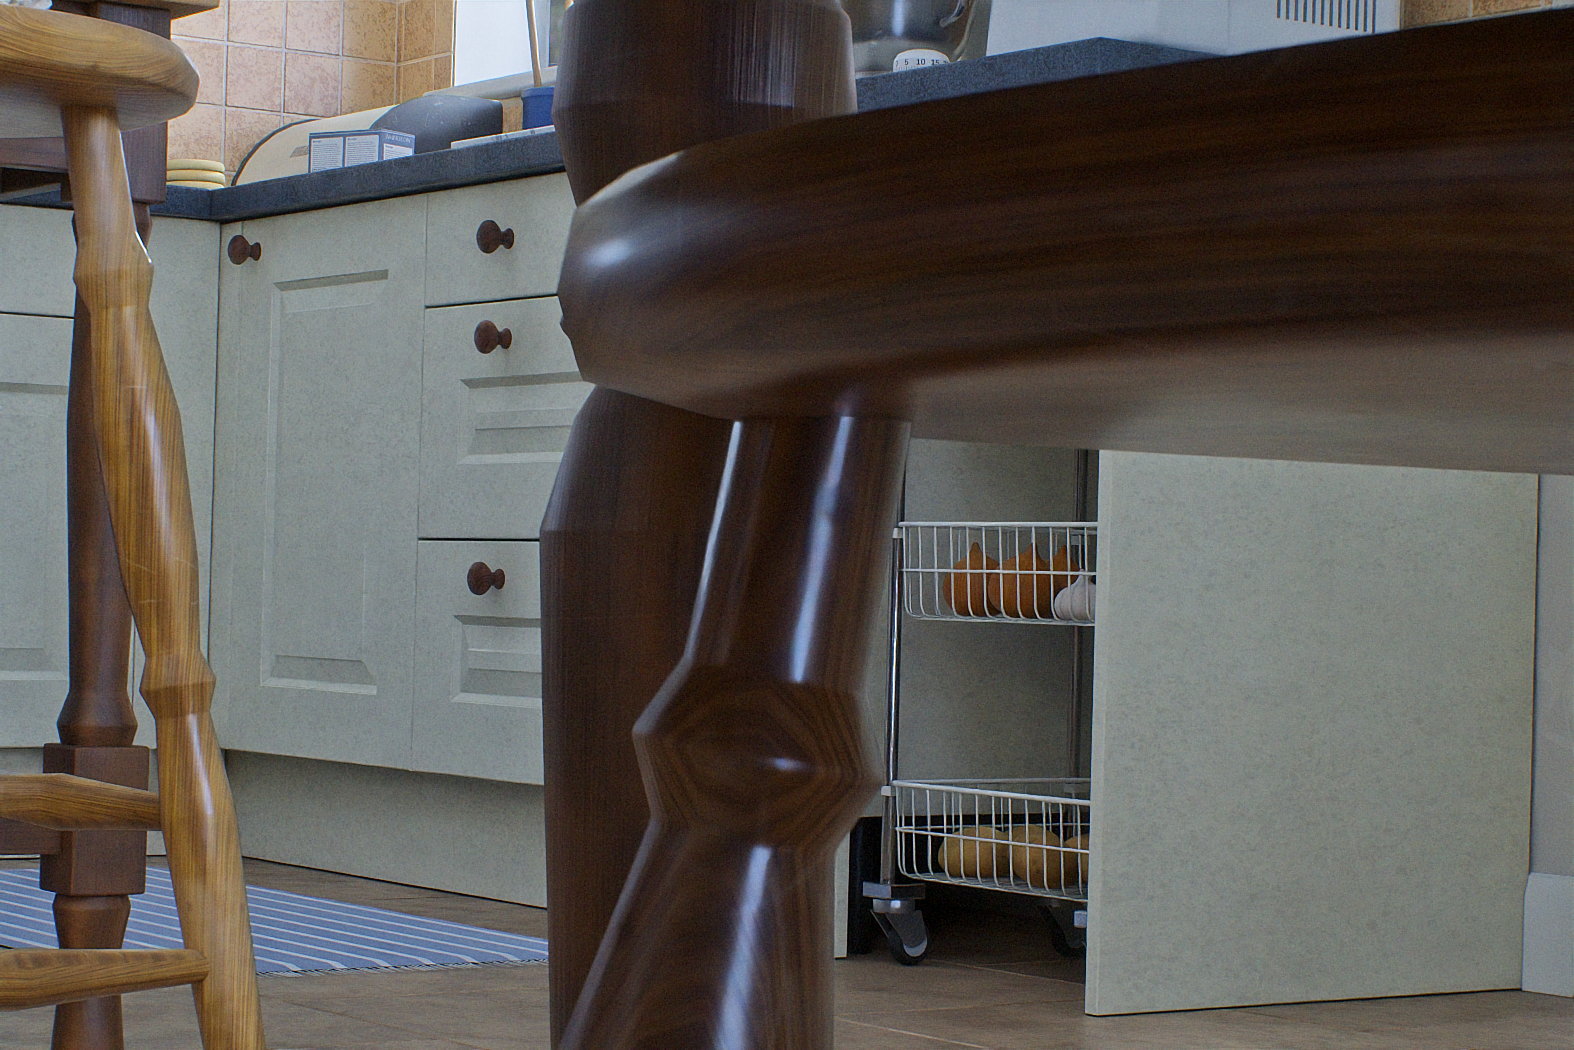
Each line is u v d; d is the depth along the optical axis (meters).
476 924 3.955
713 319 0.459
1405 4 3.760
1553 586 3.575
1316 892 3.403
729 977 0.533
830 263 0.432
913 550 3.741
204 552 4.749
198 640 1.791
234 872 1.783
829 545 0.538
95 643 2.574
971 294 0.411
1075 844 3.573
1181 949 3.300
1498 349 0.368
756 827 0.535
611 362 0.497
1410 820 3.477
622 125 0.937
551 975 0.960
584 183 0.954
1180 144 0.382
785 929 0.537
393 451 4.356
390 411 4.365
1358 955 3.436
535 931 3.893
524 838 4.198
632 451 0.937
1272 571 3.367
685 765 0.535
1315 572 3.400
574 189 0.963
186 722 1.779
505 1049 2.906
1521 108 0.345
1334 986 3.417
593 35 0.945
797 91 0.938
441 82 5.453
